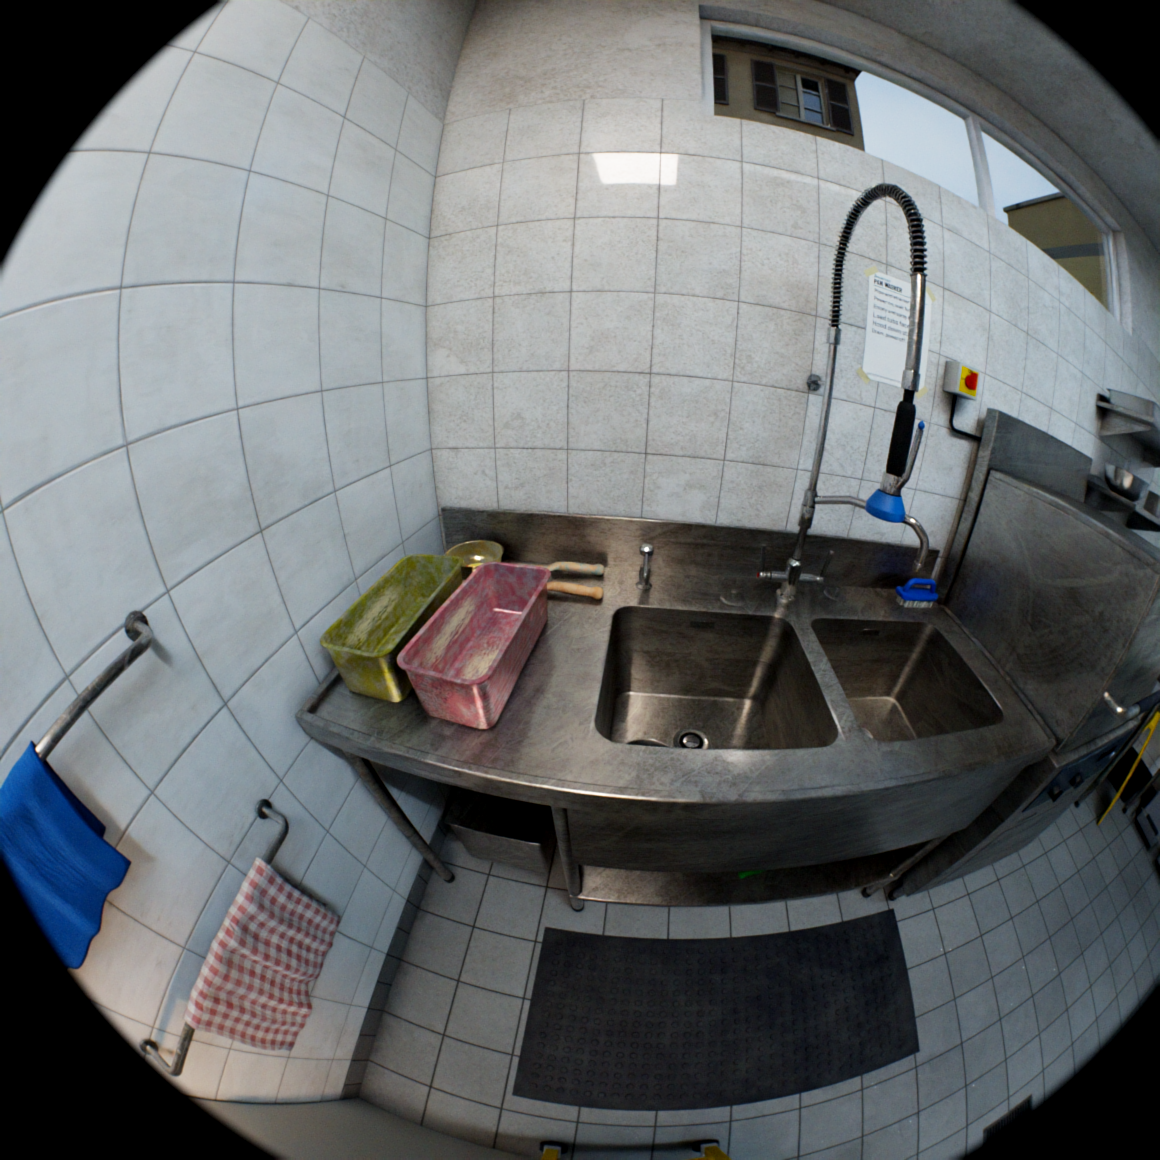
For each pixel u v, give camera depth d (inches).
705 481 38.34
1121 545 12.79
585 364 34.20
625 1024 22.06
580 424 36.88
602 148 23.59
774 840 20.87
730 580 41.46
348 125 11.72
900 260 25.05
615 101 20.49
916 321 15.65
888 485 20.27
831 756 20.82
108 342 4.53
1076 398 25.33
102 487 6.35
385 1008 18.53
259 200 9.44
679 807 18.58
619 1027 21.73
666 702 39.76
